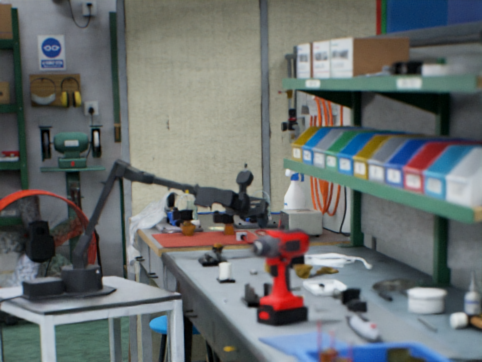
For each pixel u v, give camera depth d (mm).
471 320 2740
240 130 5220
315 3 5171
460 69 2744
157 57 5076
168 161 5181
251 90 5192
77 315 3609
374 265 3700
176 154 5182
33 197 7000
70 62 7697
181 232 4576
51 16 7611
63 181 7851
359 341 2618
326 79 3435
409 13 4040
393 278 3288
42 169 7475
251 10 5118
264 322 2809
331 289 3250
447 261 3309
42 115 7731
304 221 4355
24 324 6979
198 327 3590
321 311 2964
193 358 5398
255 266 3698
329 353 2192
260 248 2747
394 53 3358
